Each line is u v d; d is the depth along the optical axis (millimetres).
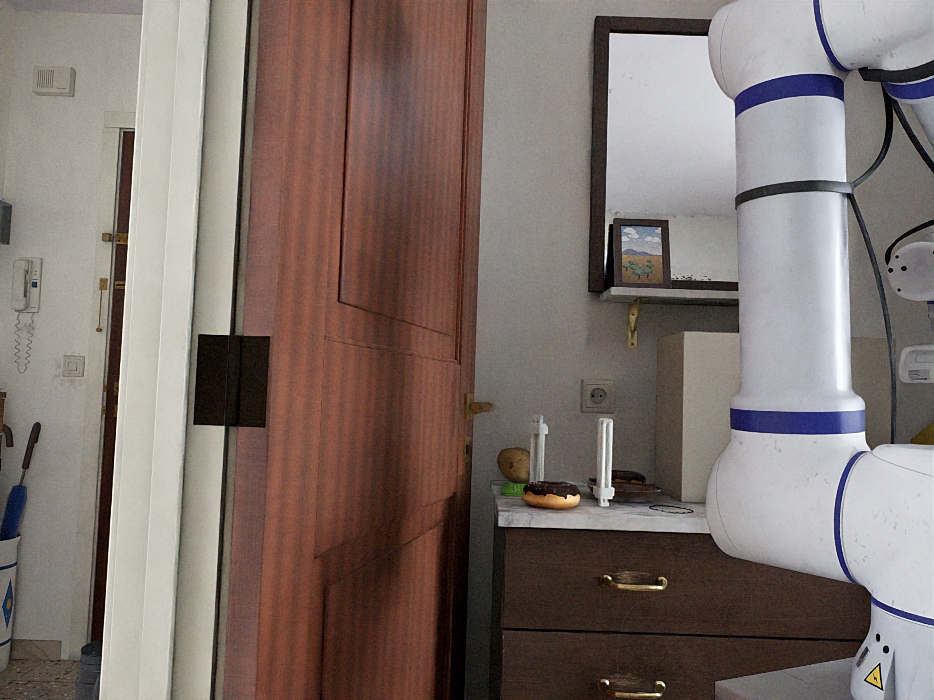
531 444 1379
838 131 868
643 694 1165
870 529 770
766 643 1213
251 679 678
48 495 2694
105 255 2737
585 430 1697
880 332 1712
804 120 858
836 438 836
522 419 1698
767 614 1216
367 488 930
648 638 1213
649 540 1223
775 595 1218
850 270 1721
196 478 698
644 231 1676
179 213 702
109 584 699
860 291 1718
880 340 1429
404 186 1057
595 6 1759
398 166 1031
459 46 1327
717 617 1215
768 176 875
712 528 926
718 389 1420
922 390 1704
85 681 1117
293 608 744
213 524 695
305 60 749
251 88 729
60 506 2691
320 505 801
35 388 2718
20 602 2670
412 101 1084
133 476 698
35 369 2722
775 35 870
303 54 744
